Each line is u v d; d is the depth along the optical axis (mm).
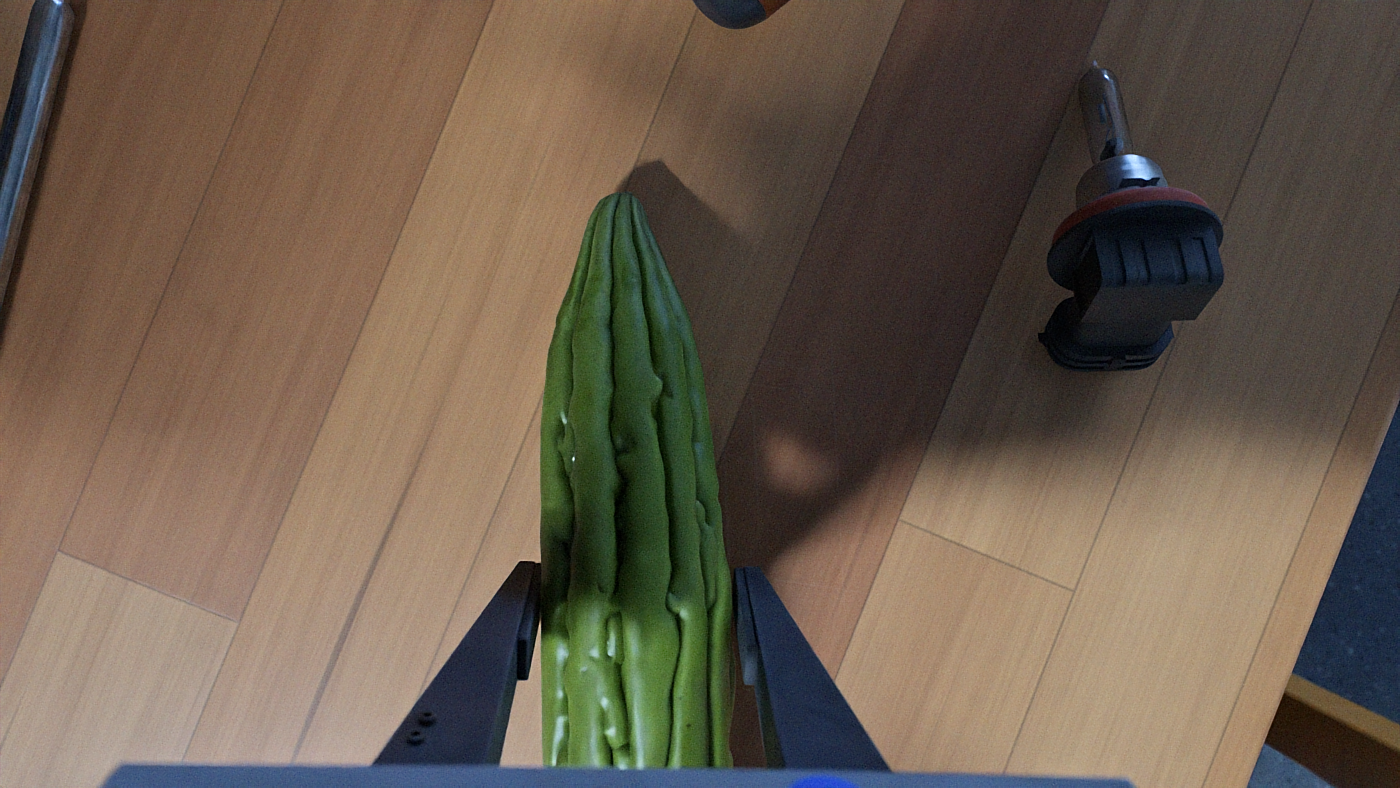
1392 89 250
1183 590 248
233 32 244
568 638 213
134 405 243
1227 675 248
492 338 245
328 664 244
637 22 246
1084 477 248
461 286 245
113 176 243
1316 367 249
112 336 243
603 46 246
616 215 230
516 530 245
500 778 123
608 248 227
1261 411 249
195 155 243
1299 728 671
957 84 247
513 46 245
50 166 243
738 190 246
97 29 243
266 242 244
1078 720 247
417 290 244
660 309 221
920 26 247
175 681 243
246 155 244
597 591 208
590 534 209
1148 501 248
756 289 246
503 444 245
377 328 244
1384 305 249
